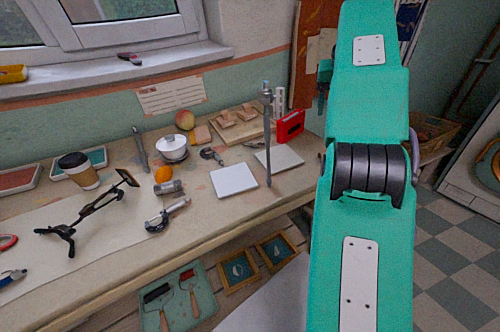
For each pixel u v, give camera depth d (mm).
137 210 652
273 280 657
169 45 1029
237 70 1034
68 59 923
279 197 637
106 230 612
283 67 1131
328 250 239
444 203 1650
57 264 557
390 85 266
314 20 1004
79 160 676
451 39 1578
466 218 1557
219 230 577
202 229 582
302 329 571
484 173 1413
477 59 1770
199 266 1127
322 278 240
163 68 875
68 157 691
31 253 588
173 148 764
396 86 264
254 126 936
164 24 967
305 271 667
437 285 1282
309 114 1379
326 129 284
